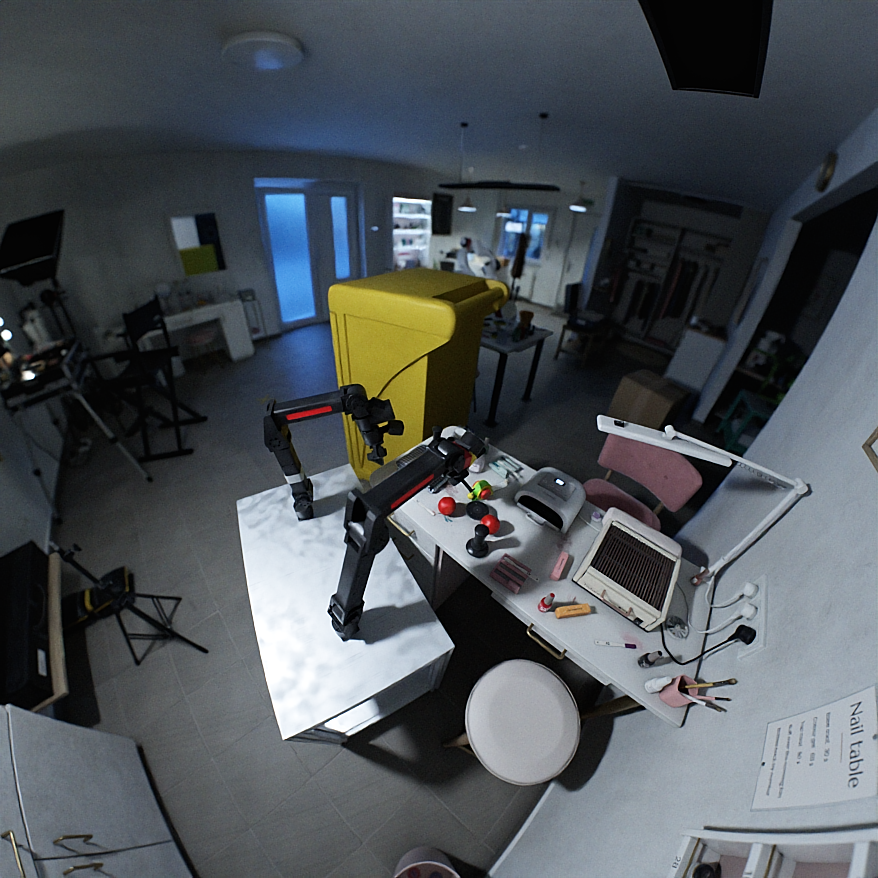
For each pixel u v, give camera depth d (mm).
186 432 2431
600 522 991
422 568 1152
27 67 457
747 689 413
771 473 567
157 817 571
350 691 624
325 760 902
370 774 880
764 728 314
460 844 704
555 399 3213
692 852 210
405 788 850
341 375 1631
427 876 617
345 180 3877
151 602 1283
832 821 117
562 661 1242
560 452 2487
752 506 834
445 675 1196
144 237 2570
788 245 1773
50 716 699
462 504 1037
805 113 722
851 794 120
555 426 2794
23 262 1259
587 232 5411
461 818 774
